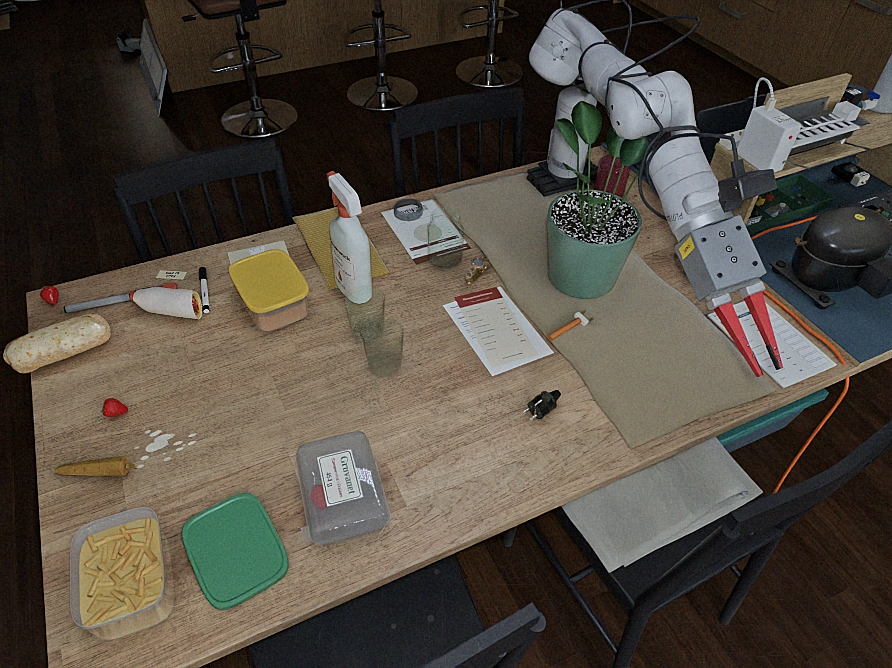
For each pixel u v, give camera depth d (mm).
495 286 1445
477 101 1788
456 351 1311
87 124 3337
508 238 1556
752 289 813
